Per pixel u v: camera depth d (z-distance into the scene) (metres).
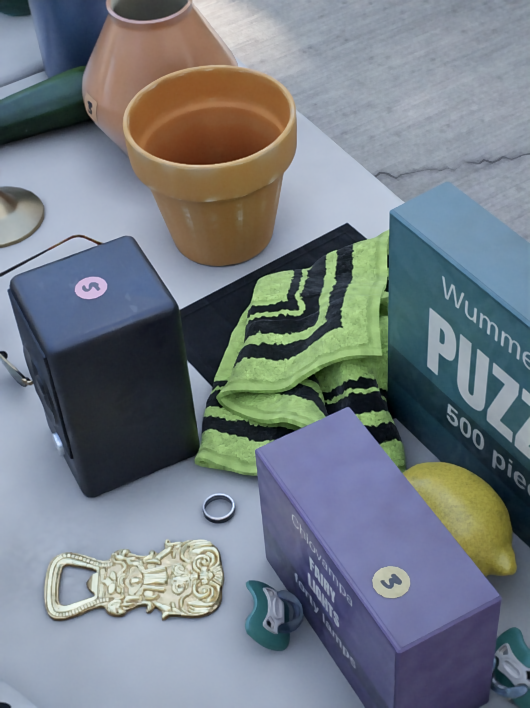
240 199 1.046
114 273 0.882
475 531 0.836
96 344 0.847
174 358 0.889
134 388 0.890
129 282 0.875
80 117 1.247
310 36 2.689
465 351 0.848
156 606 0.879
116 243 0.903
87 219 1.172
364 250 1.060
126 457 0.933
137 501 0.947
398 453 0.940
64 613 0.879
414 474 0.867
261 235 1.103
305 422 0.932
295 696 0.831
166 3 1.177
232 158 1.146
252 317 1.009
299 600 0.865
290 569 0.854
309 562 0.805
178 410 0.926
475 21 2.691
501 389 0.831
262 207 1.072
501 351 0.809
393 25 2.699
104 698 0.838
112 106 1.139
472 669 0.775
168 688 0.840
